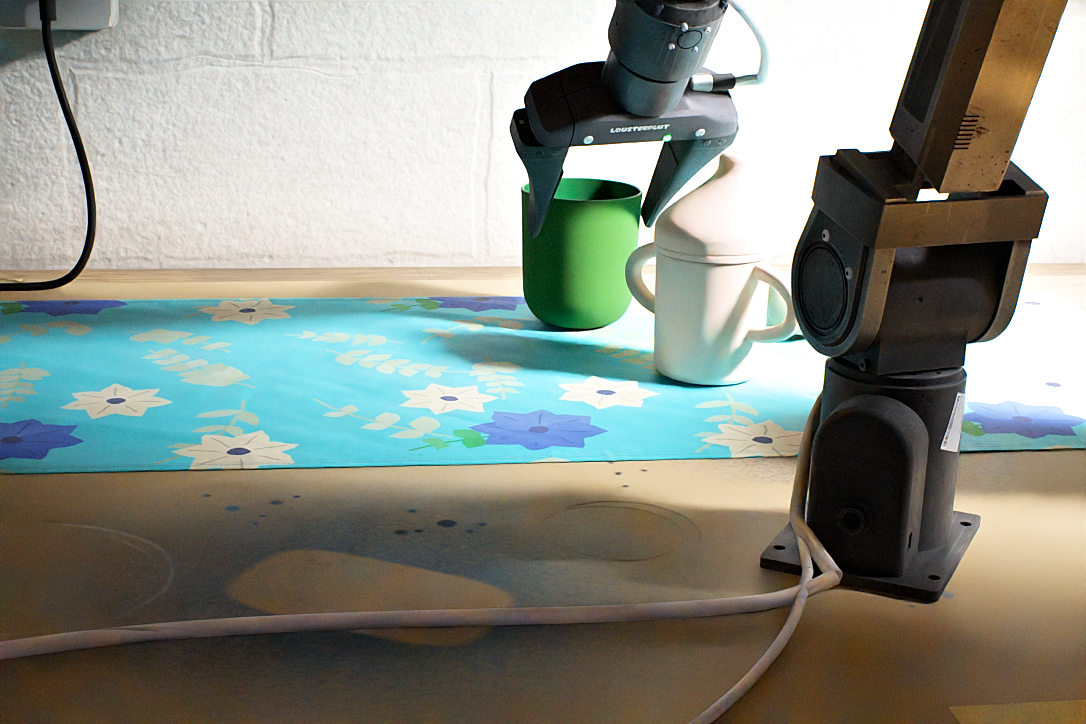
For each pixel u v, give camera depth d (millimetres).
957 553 768
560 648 678
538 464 881
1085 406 998
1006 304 750
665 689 648
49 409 939
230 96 1237
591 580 743
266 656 664
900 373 751
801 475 782
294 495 829
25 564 741
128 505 810
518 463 881
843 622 709
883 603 728
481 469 871
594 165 1291
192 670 651
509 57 1258
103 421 922
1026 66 682
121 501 815
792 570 753
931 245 717
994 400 1004
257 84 1237
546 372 1032
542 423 940
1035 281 1298
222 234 1265
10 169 1229
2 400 952
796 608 705
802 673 663
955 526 799
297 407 955
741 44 1280
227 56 1228
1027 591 744
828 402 770
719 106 1017
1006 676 665
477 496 835
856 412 729
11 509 801
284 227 1270
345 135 1257
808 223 757
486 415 951
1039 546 793
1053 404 1000
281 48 1232
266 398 968
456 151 1273
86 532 777
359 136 1259
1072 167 1347
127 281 1220
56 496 818
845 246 727
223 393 975
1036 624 712
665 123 1001
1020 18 665
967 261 741
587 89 993
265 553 760
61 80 1158
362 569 747
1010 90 686
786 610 718
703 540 789
